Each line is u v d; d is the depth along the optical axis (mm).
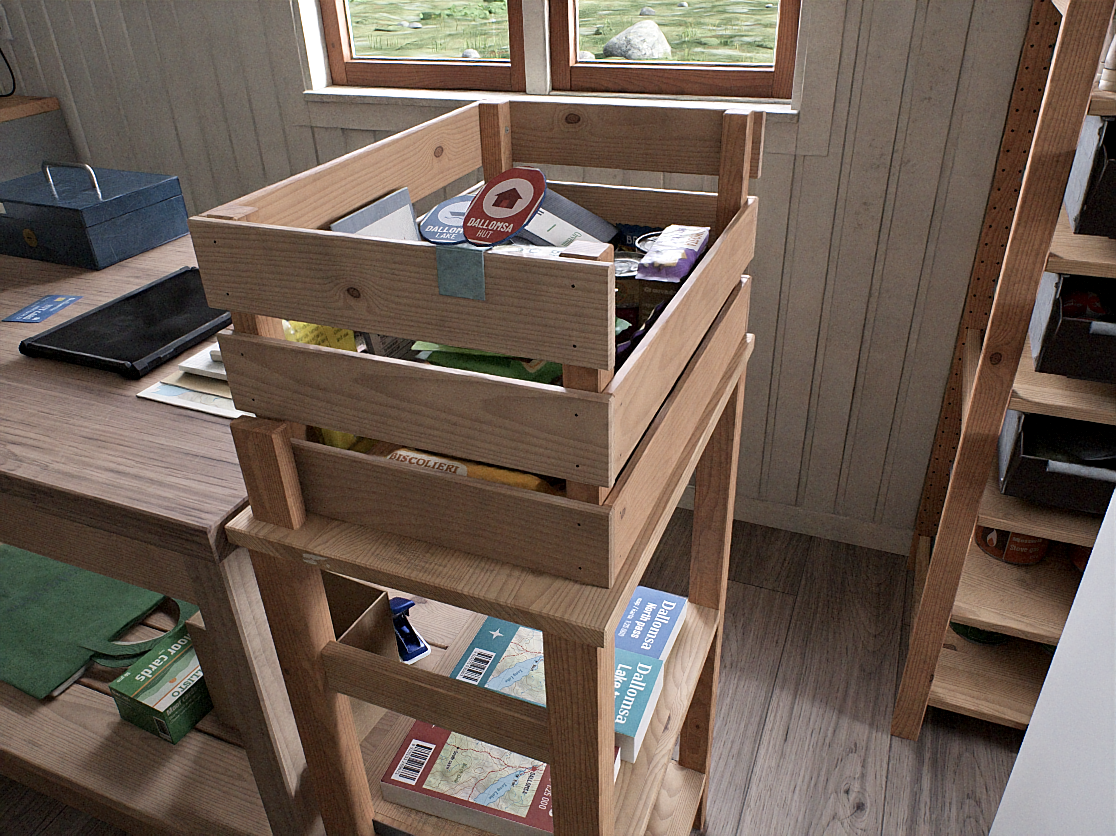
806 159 1590
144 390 884
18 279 1193
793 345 1777
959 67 1424
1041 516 1226
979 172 1488
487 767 885
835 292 1689
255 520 686
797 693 1581
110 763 1214
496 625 1046
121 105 2191
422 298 541
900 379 1725
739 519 2034
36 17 2155
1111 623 358
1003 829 479
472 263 511
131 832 1192
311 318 587
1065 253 1049
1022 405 1134
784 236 1675
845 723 1520
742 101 1631
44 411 857
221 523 691
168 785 1179
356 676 727
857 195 1585
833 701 1563
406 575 621
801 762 1454
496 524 612
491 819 842
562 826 699
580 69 1746
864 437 1813
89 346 951
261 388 641
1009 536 1402
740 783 1423
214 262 597
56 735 1260
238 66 1987
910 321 1658
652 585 1850
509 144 947
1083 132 1067
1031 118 1371
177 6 1982
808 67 1508
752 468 1960
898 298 1646
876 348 1710
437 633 1412
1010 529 1225
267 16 1901
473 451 587
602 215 951
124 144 2244
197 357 917
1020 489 1177
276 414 649
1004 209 1449
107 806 1181
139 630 1443
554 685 616
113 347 946
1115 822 316
